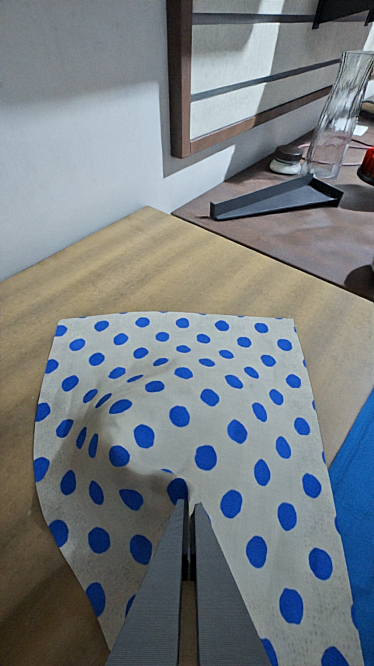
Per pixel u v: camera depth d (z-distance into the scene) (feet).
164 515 0.438
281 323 0.904
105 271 1.052
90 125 1.013
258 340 0.855
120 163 1.194
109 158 1.140
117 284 1.007
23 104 0.824
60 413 0.685
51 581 0.491
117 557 0.473
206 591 0.247
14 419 0.676
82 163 1.058
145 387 0.620
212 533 0.331
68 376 0.753
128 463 0.450
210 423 0.574
